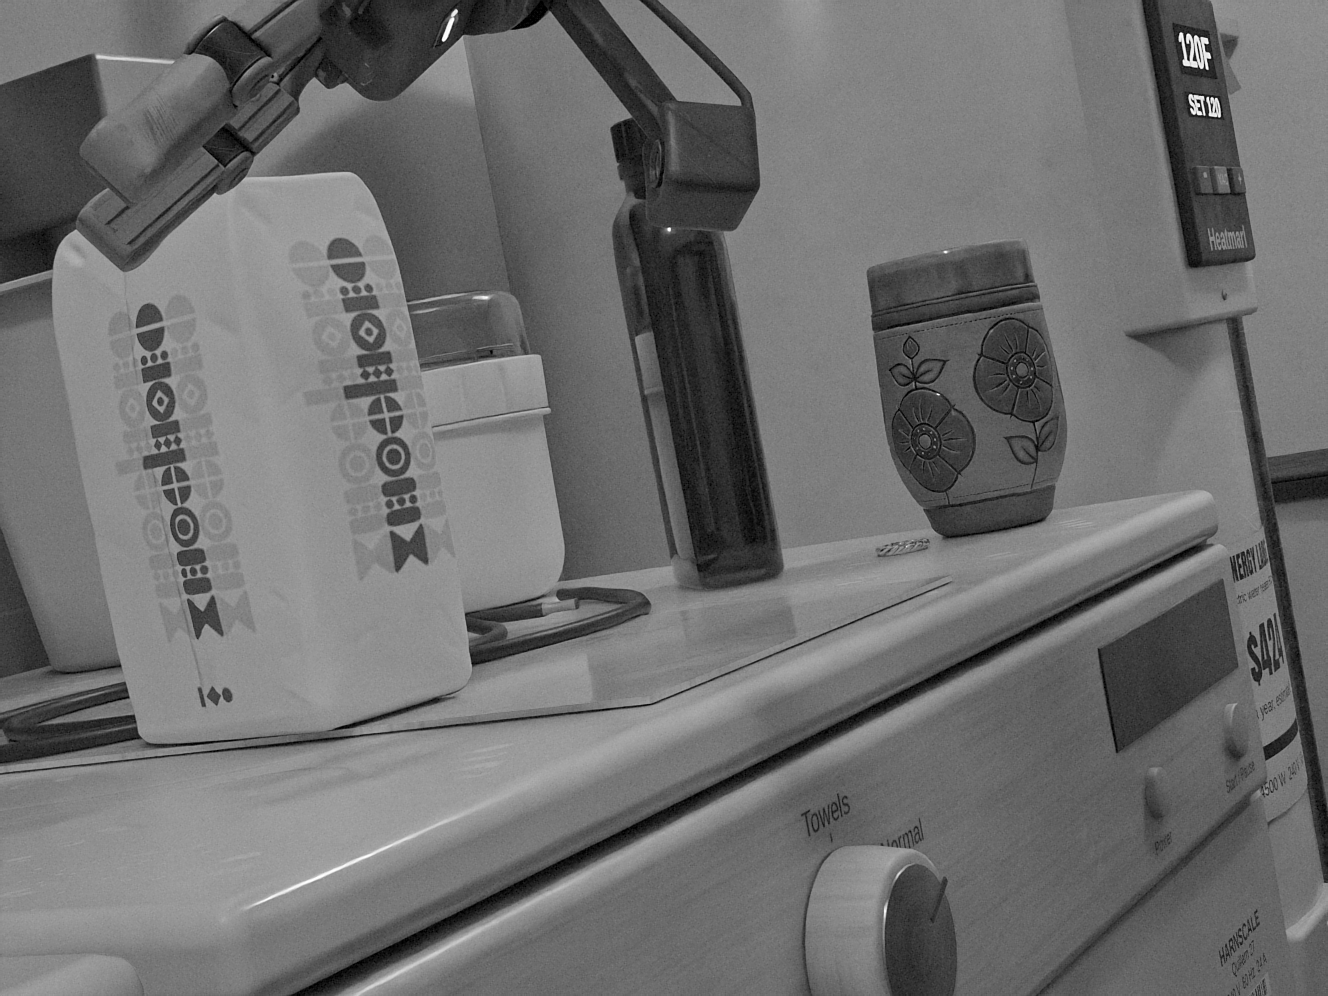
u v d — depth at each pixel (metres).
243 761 0.633
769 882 0.585
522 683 0.679
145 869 0.471
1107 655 0.833
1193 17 1.557
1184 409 1.512
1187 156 1.494
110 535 0.682
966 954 0.686
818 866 0.610
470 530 1.046
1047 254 1.450
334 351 0.644
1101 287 1.469
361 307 0.655
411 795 0.507
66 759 0.706
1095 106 1.471
